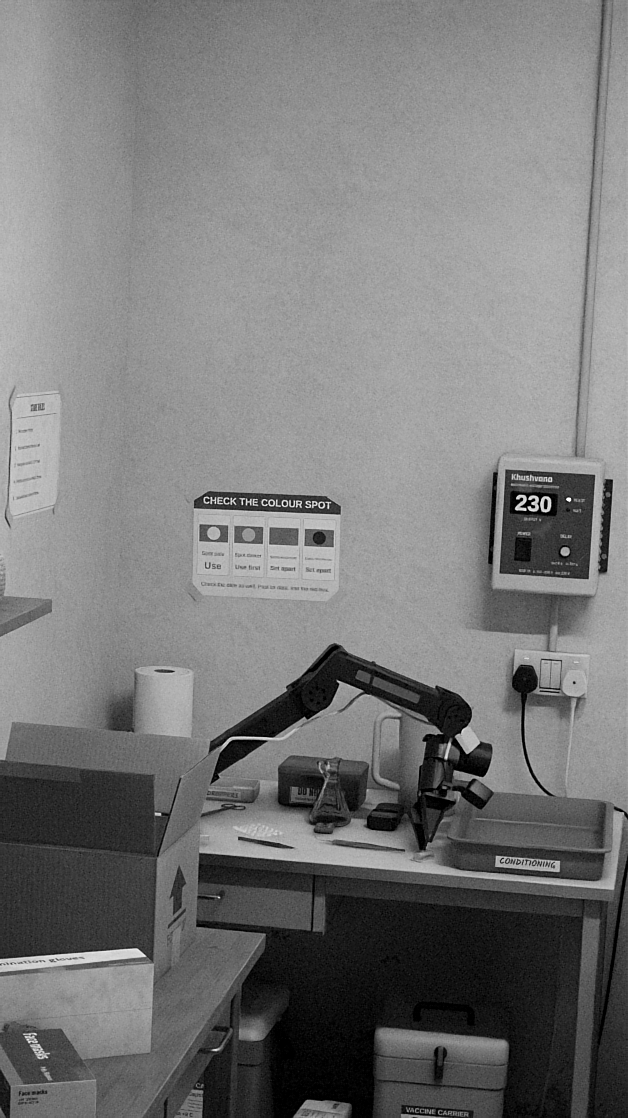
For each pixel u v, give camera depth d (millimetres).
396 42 4307
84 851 3214
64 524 4102
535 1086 4504
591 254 4271
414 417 4386
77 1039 2909
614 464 4331
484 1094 4040
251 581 4480
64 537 4108
